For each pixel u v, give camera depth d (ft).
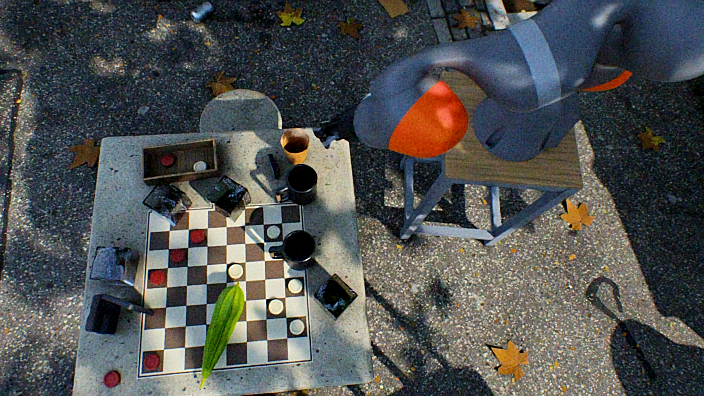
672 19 1.906
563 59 2.022
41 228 6.167
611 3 1.965
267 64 7.392
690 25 1.883
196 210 3.884
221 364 3.449
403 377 5.770
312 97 7.216
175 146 3.969
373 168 6.826
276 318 3.599
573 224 6.690
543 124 3.898
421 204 5.181
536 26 2.072
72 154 6.592
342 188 4.049
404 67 2.219
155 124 6.858
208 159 4.050
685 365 6.055
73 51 7.241
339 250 3.838
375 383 5.722
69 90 6.976
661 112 7.553
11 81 6.968
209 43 7.467
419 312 6.083
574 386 5.865
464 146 4.369
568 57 2.021
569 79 2.076
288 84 7.276
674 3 1.884
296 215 3.926
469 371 5.848
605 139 7.285
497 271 6.363
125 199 3.880
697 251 6.673
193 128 6.875
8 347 5.599
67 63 7.151
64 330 5.712
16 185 6.366
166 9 7.668
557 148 4.428
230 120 5.338
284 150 3.856
